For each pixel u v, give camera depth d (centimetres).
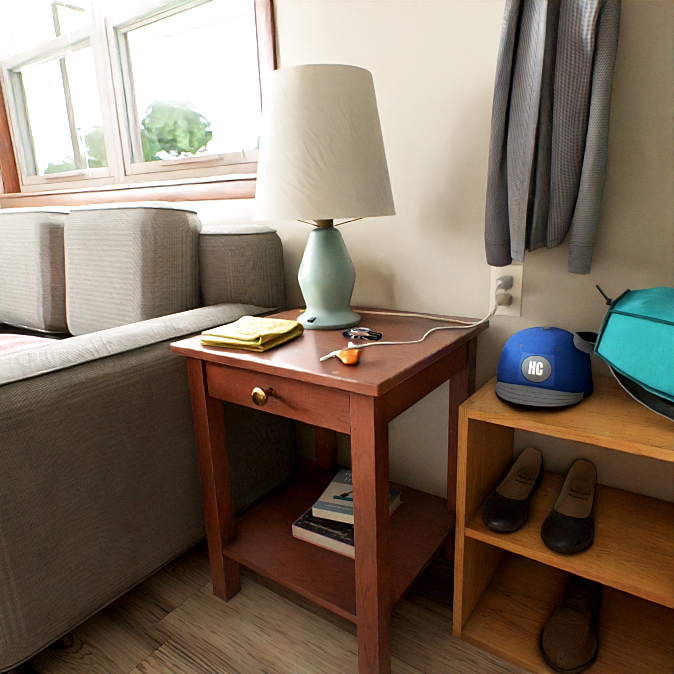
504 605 107.8
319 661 98.2
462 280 117.2
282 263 135.5
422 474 136.0
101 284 137.2
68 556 91.6
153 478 104.7
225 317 120.8
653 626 101.4
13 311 168.8
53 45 199.0
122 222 129.7
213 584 115.0
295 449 144.9
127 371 97.4
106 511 96.8
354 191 93.8
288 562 105.2
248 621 108.3
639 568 83.5
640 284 96.9
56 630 92.0
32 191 232.8
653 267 95.1
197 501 115.4
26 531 85.0
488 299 114.7
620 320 78.2
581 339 88.3
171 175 175.8
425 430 132.3
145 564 106.0
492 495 100.7
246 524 118.2
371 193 95.9
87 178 206.3
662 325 74.0
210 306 126.3
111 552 98.7
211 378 99.5
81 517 92.7
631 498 102.7
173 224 127.0
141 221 126.0
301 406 87.1
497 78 89.2
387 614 90.4
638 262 96.3
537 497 104.2
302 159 92.4
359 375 78.0
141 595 116.6
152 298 127.9
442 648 100.1
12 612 84.9
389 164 121.1
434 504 123.5
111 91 184.1
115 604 114.2
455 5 104.6
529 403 85.3
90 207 142.6
